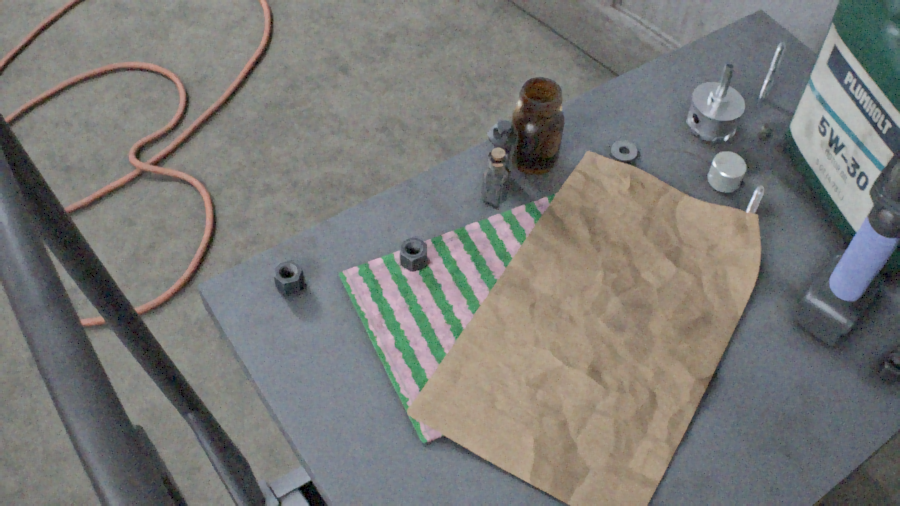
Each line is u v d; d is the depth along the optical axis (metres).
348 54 1.832
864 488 1.310
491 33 1.870
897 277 0.810
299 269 0.786
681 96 0.937
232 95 1.767
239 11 1.911
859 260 0.694
